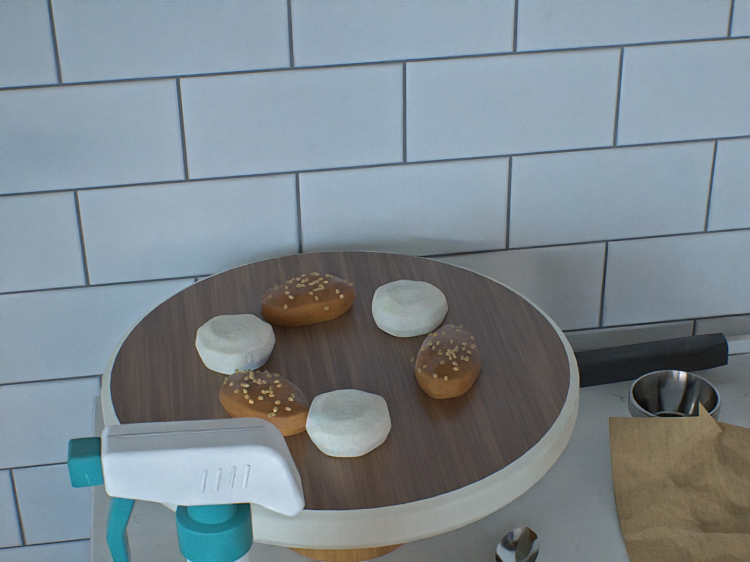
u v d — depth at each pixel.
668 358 1.114
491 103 1.045
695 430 1.015
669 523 0.981
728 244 1.140
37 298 1.070
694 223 1.125
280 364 0.936
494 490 0.837
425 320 0.956
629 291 1.149
